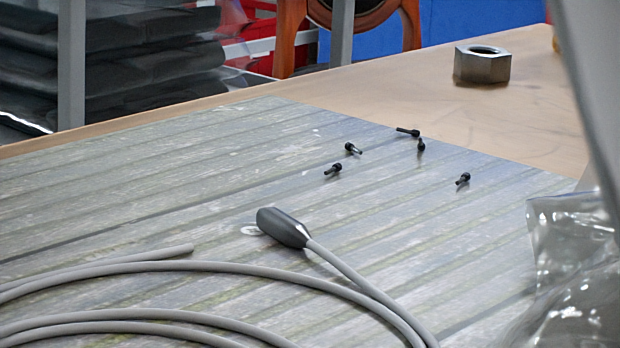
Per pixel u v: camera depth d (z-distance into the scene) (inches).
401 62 30.02
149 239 18.19
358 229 19.02
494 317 16.19
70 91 59.35
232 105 25.35
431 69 29.51
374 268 17.59
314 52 176.62
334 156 22.44
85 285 16.49
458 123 25.15
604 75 2.31
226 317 15.80
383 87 27.60
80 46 59.09
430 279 17.31
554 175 22.07
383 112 25.62
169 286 16.62
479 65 28.32
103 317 15.42
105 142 22.56
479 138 24.21
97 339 14.98
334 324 15.77
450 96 27.18
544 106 26.84
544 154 23.43
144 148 22.33
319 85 27.47
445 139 24.02
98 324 15.09
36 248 17.61
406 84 27.98
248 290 16.64
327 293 16.68
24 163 21.19
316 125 24.27
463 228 19.28
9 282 16.07
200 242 18.18
